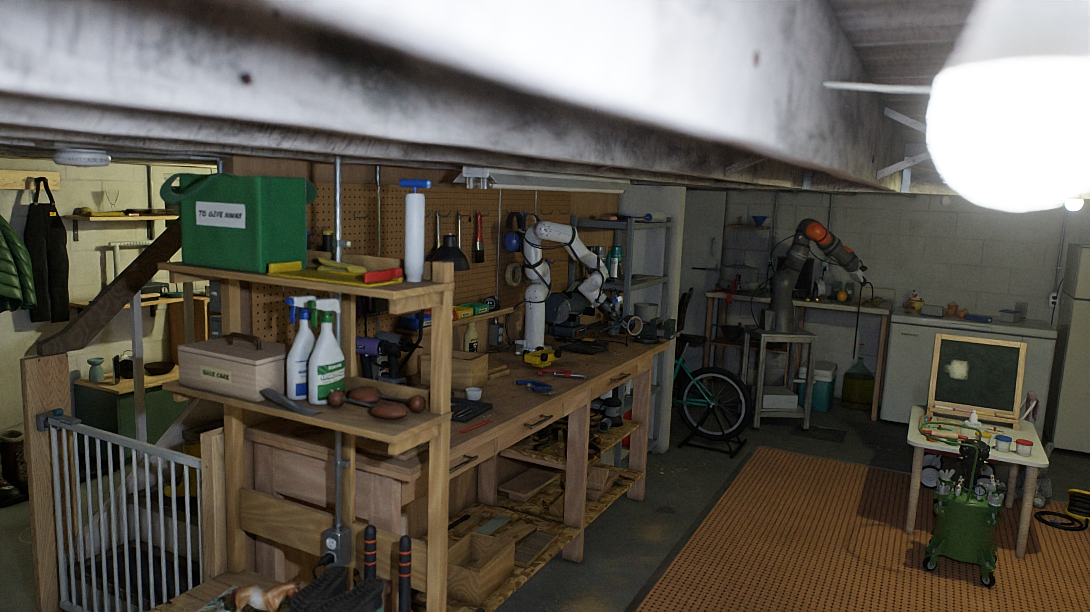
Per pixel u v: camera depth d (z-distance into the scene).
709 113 0.625
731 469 4.644
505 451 3.561
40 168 4.107
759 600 3.129
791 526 3.852
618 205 4.838
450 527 3.320
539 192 3.816
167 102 0.686
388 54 0.939
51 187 4.149
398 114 0.975
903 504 4.191
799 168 3.682
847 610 3.079
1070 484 4.614
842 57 1.321
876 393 5.775
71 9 0.604
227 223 1.915
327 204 2.505
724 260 6.765
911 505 3.798
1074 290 5.058
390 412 1.780
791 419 5.754
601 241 4.656
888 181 2.746
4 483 3.846
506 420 2.497
